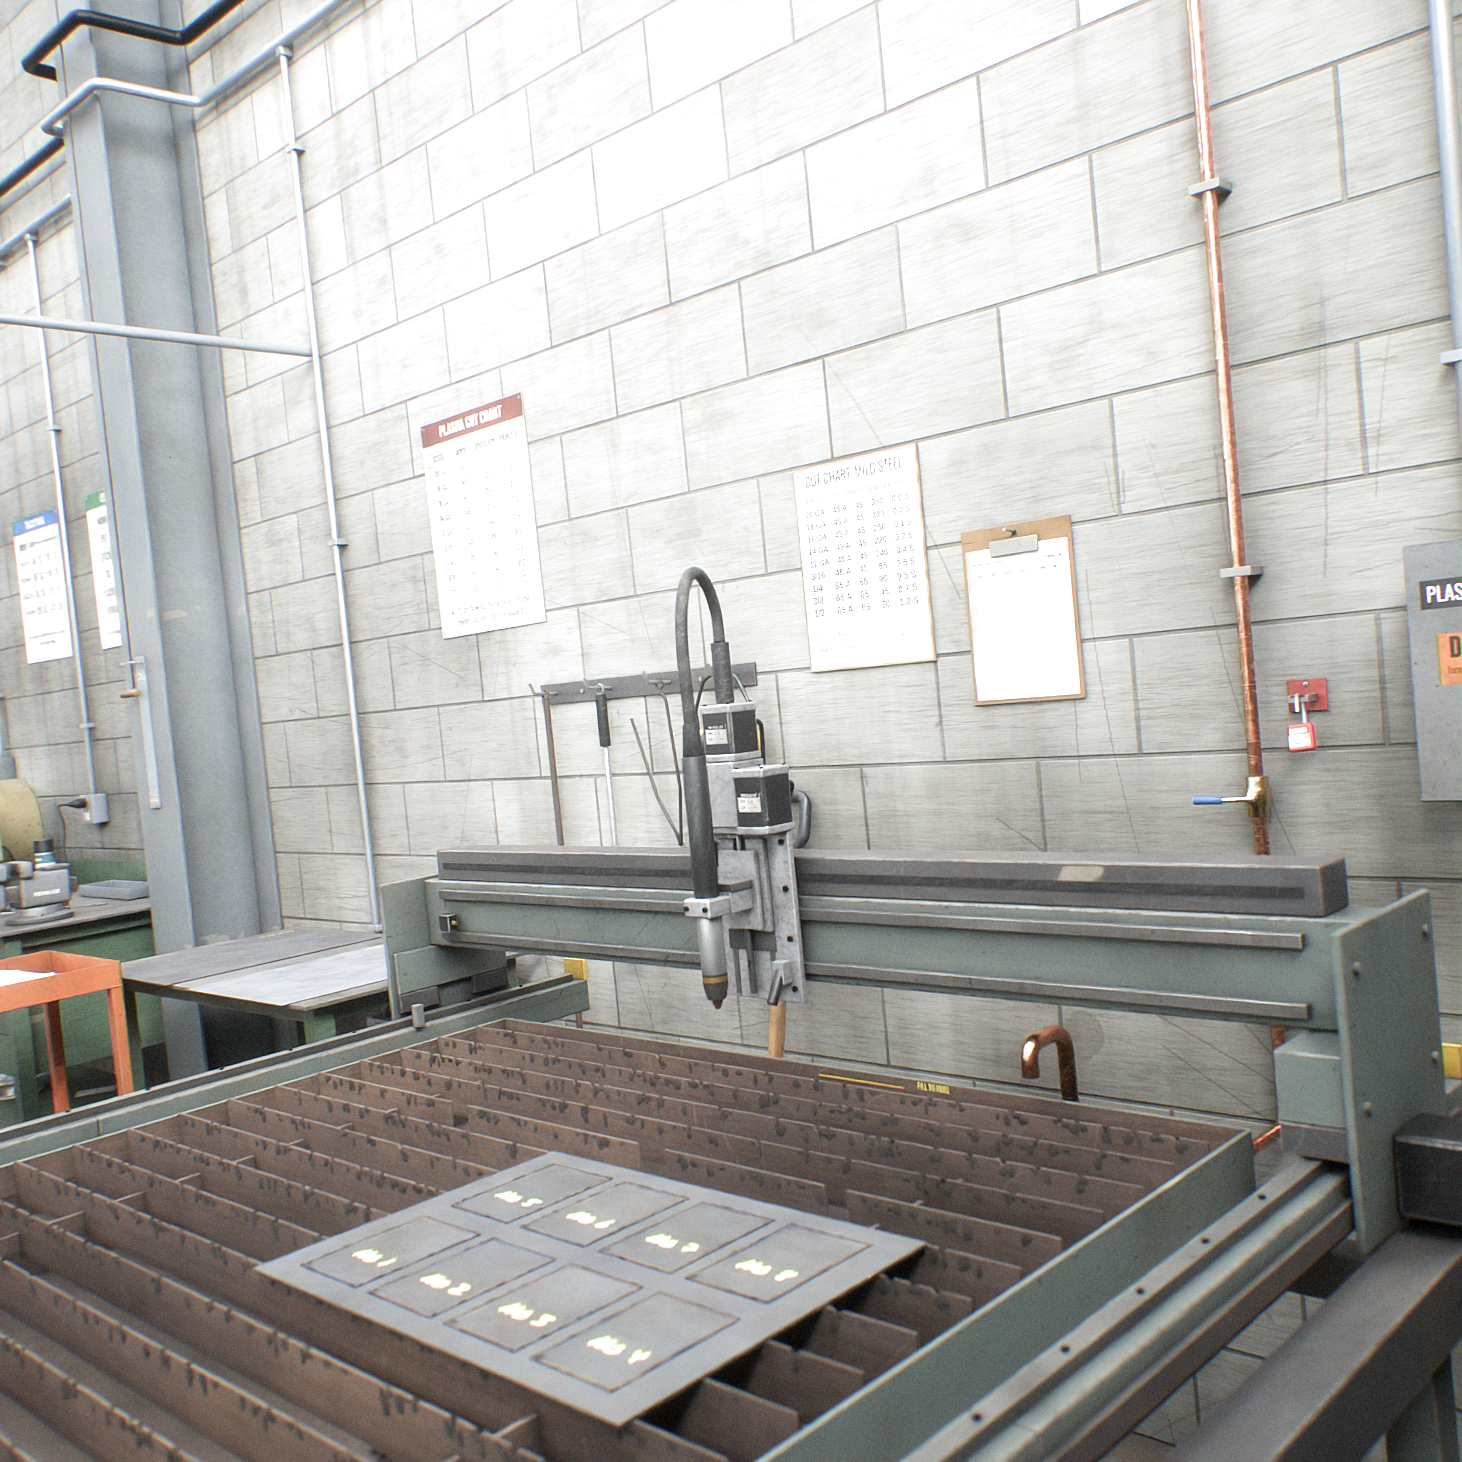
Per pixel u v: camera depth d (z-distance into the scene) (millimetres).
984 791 2676
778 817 1959
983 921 1780
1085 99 2410
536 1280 1365
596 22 3191
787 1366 1187
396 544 3907
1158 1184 1532
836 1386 1151
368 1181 1761
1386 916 1491
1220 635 2335
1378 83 2095
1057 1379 1080
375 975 3402
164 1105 2197
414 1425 1161
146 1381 1331
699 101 3003
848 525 2829
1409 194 2080
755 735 2021
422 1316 1309
